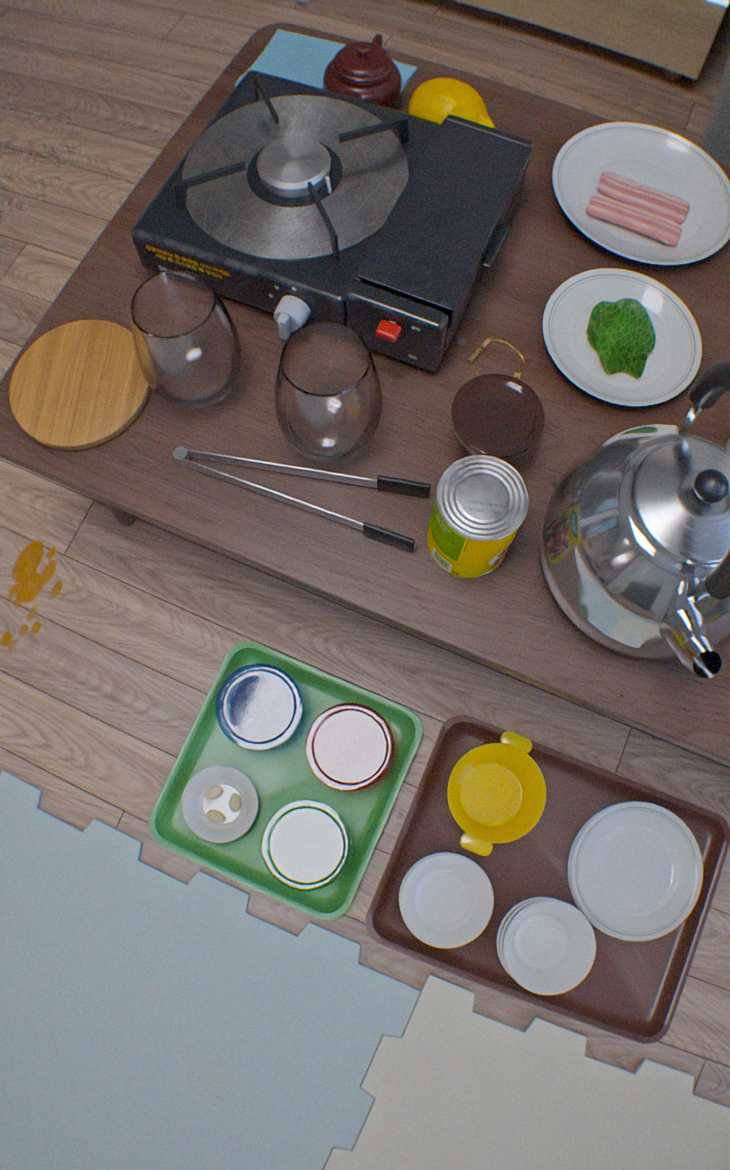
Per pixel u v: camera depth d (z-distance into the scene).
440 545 0.699
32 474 1.125
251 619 1.065
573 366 0.793
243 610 1.069
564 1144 0.863
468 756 0.968
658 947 0.941
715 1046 0.905
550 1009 0.902
